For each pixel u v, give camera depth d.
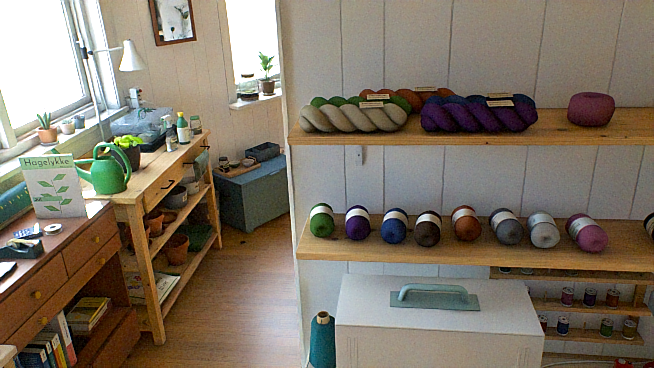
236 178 3.717
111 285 2.533
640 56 1.177
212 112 3.819
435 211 1.391
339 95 1.300
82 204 2.190
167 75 3.482
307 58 1.274
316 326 1.432
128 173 2.406
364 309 1.163
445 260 1.199
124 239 2.747
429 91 1.210
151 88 3.419
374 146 1.341
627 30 1.160
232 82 3.872
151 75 3.397
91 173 2.405
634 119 1.132
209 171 3.362
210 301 3.052
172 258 3.128
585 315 1.456
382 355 1.138
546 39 1.188
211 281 3.243
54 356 2.098
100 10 2.973
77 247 2.108
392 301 1.182
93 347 2.311
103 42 3.035
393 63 1.252
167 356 2.643
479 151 1.310
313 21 1.237
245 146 4.130
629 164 1.275
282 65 1.278
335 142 1.120
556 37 1.183
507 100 1.081
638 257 1.165
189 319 2.907
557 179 1.313
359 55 1.255
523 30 1.186
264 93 4.116
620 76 1.199
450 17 1.195
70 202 2.185
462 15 1.190
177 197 3.024
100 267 2.273
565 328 1.426
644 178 1.284
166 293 2.819
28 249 1.895
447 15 1.194
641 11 1.142
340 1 1.213
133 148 2.611
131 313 2.545
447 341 1.101
